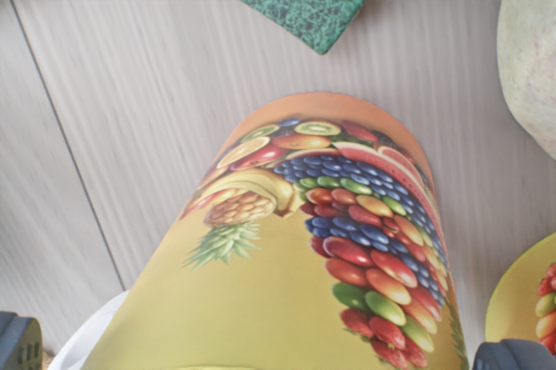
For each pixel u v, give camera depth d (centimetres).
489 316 24.8
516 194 23.1
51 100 23.8
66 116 23.9
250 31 21.9
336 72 22.1
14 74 23.5
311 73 22.2
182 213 18.3
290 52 22.0
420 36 21.3
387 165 19.0
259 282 13.3
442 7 20.9
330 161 18.0
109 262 26.3
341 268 14.0
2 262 26.9
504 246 23.9
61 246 26.2
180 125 23.5
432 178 23.2
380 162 18.9
